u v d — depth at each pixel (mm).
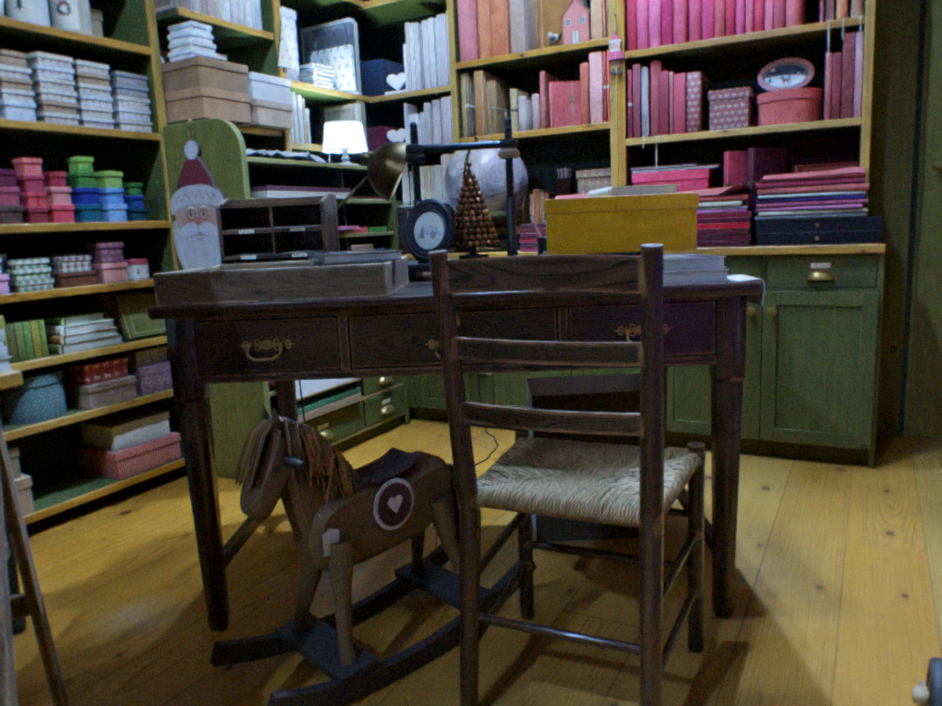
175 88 2606
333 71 3286
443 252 1190
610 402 2034
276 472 1357
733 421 1571
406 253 3333
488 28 3151
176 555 2120
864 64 2492
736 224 2628
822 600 1715
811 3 2785
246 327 1564
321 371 1575
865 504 2260
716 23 2707
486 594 1652
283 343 1566
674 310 1534
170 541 2221
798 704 1354
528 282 1121
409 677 1495
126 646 1651
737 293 1499
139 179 2725
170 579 1971
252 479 1324
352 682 1404
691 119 2812
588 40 2950
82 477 2614
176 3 2533
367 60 3791
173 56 2589
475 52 3208
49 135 2361
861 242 2447
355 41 3338
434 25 3288
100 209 2449
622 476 1363
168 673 1542
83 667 1574
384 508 1512
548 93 3126
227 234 1922
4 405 2271
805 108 2638
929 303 2792
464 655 1336
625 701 1389
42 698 1470
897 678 1413
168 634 1695
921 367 2842
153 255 2760
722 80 2988
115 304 2583
